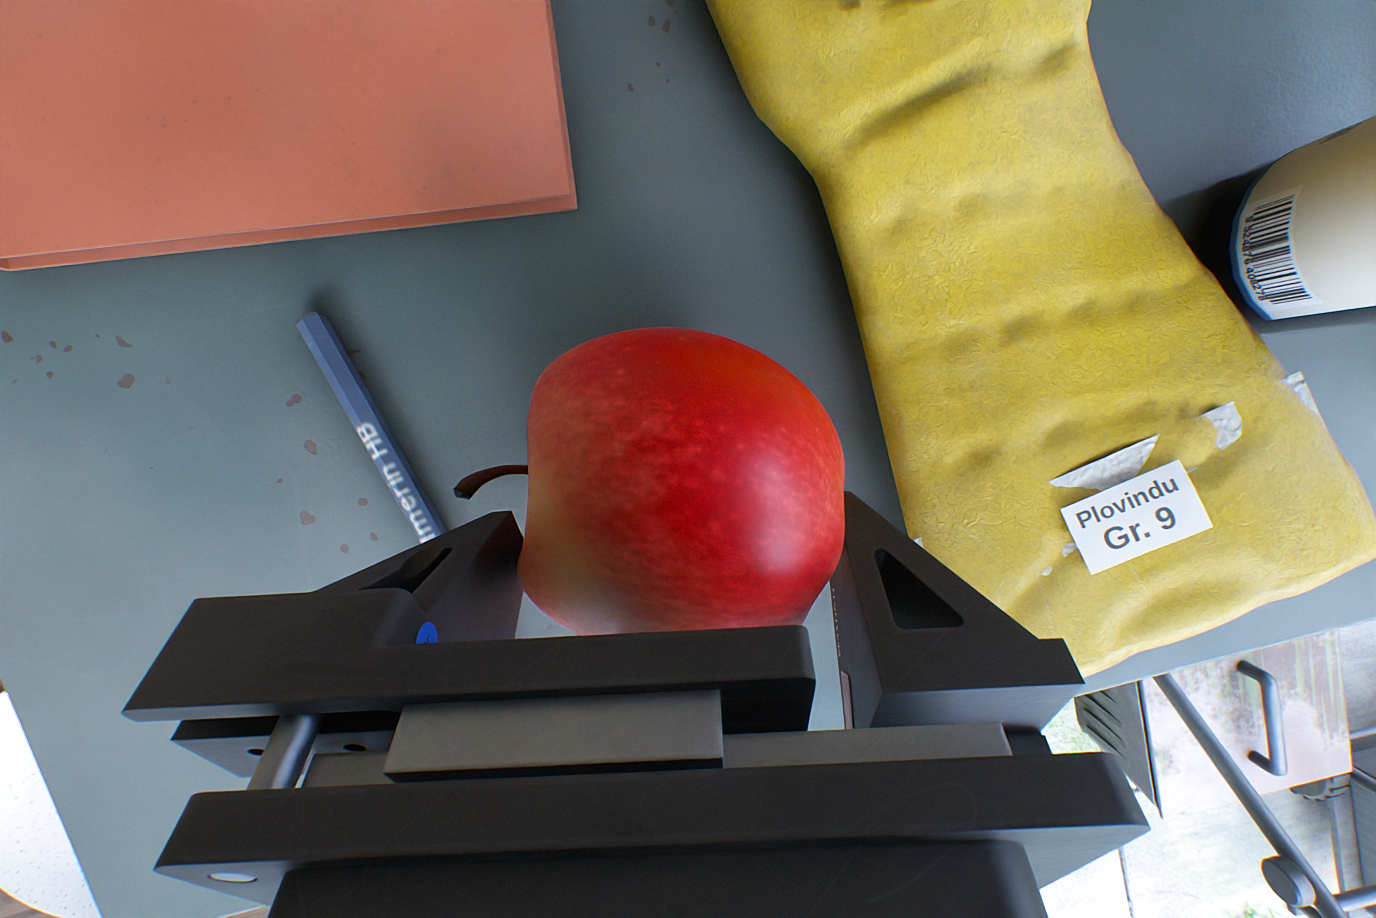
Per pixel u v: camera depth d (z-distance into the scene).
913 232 0.146
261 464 0.163
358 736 0.082
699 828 0.062
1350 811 1.203
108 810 0.173
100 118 0.140
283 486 0.163
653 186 0.157
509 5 0.140
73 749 0.170
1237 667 0.944
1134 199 0.147
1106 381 0.150
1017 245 0.147
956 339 0.152
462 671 0.075
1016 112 0.139
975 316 0.150
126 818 0.173
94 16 0.138
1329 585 0.176
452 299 0.159
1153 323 0.148
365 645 0.079
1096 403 0.150
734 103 0.155
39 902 0.337
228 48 0.139
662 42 0.153
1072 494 0.151
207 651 0.079
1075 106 0.142
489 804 0.064
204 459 0.162
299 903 0.062
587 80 0.154
